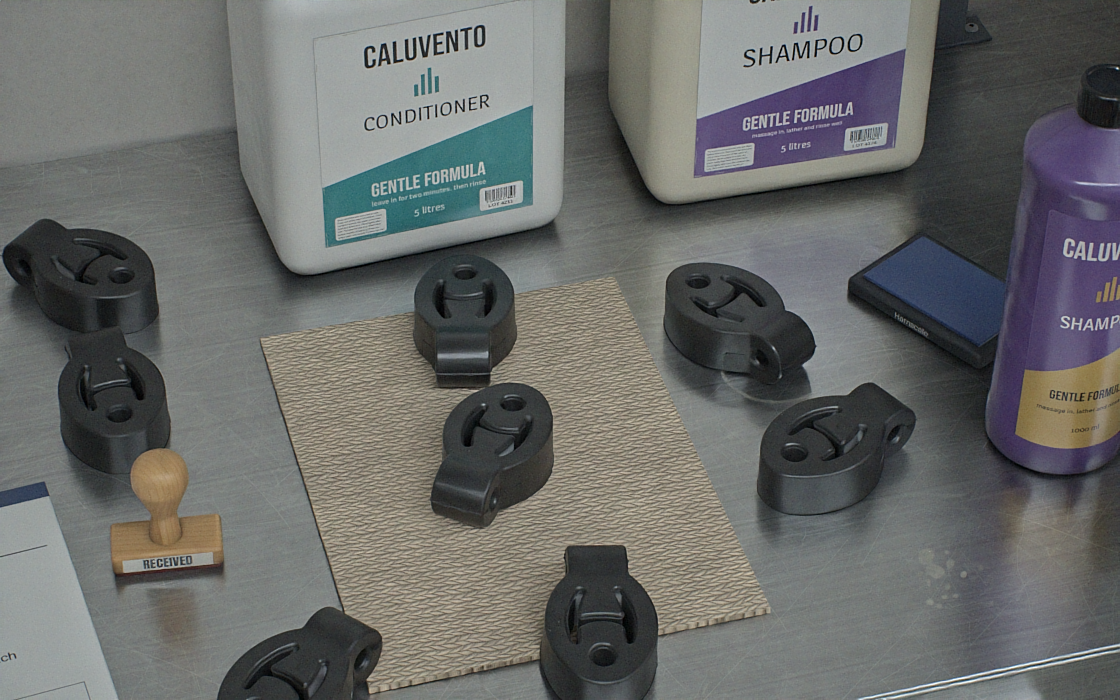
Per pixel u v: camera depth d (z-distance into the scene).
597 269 1.813
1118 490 1.663
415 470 1.663
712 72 1.785
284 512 1.642
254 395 1.719
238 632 1.570
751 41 1.778
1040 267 1.584
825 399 1.673
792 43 1.787
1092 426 1.647
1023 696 1.574
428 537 1.621
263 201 1.802
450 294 1.739
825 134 1.841
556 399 1.712
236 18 1.753
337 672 1.500
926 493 1.659
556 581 1.595
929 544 1.627
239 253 1.823
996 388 1.668
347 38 1.685
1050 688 1.576
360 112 1.722
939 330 1.753
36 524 1.626
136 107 1.906
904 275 1.789
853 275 1.794
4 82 1.865
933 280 1.785
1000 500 1.655
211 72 1.906
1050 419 1.643
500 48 1.727
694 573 1.601
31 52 1.857
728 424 1.703
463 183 1.784
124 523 1.610
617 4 1.852
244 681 1.501
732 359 1.731
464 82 1.734
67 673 1.539
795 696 1.538
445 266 1.760
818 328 1.771
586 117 1.938
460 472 1.612
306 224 1.764
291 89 1.697
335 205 1.760
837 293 1.797
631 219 1.853
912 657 1.560
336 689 1.491
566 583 1.549
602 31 1.976
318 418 1.697
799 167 1.854
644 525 1.630
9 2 1.829
